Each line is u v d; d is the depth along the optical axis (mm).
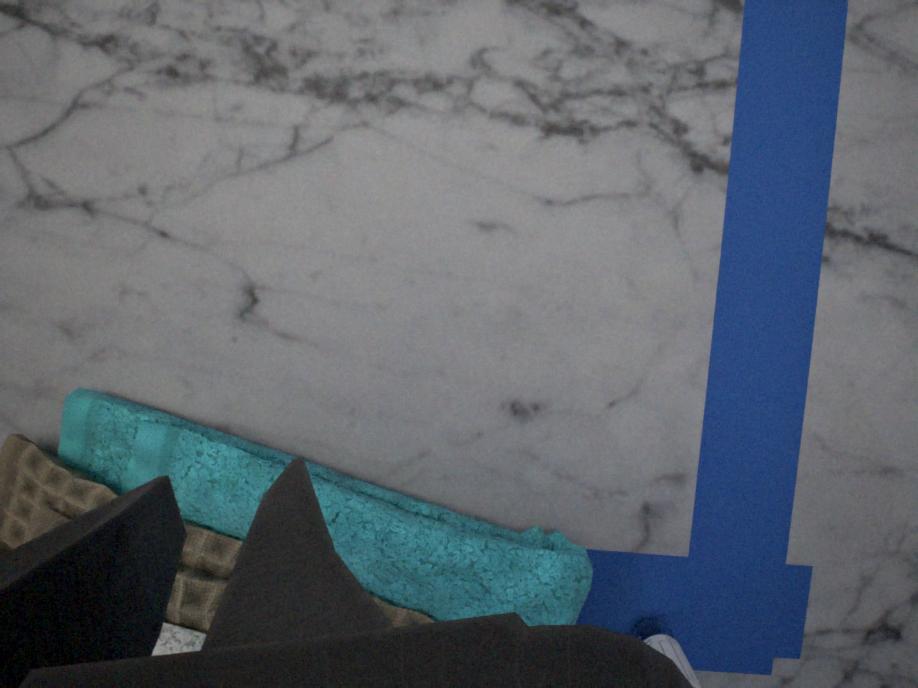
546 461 232
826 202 224
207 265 228
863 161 223
